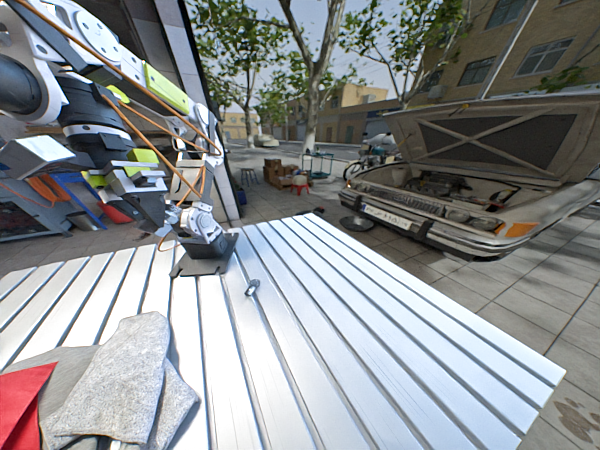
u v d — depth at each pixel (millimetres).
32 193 1749
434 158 1896
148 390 206
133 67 232
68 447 184
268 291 376
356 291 376
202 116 358
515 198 1374
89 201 2250
